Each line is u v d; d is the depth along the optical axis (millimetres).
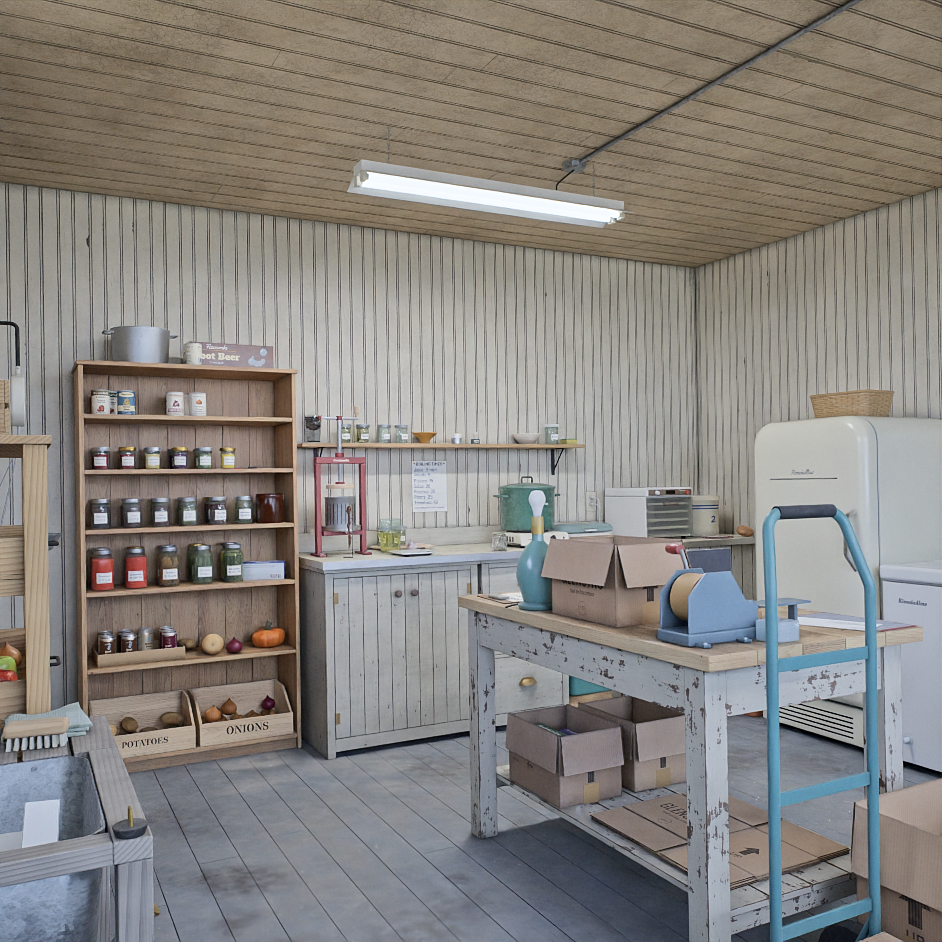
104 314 4159
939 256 4268
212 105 3199
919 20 2687
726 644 2161
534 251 5241
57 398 4060
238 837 3139
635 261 5582
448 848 3013
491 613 2947
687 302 5770
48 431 4041
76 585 4087
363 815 3327
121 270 4193
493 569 4404
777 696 1824
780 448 4283
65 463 4072
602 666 2436
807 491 4138
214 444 4360
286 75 2978
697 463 5792
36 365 4023
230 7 2549
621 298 5527
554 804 2791
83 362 3777
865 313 4643
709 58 2912
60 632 4054
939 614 3590
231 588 4389
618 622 2430
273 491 4491
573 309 5362
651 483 5616
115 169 3829
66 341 4080
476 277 5061
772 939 1827
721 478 5609
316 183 4046
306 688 4292
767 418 5259
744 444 5428
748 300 5383
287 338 4555
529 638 2783
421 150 3666
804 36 2776
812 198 4384
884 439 3928
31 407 4011
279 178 3972
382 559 4097
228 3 2528
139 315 4227
